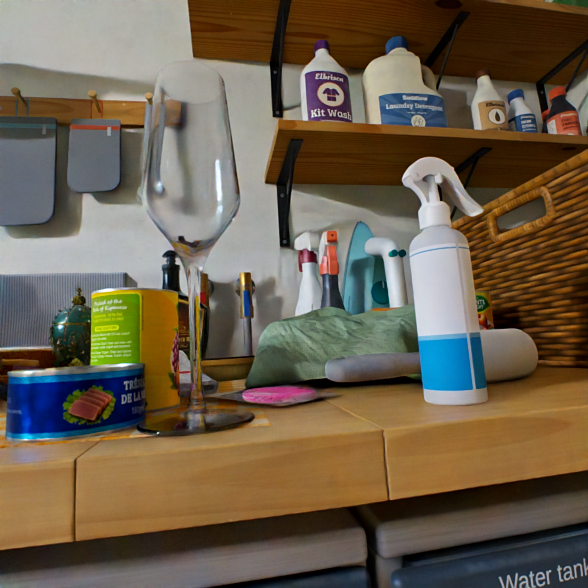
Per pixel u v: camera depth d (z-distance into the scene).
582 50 0.950
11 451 0.203
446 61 0.900
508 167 0.874
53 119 0.794
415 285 0.294
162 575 0.218
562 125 0.868
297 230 0.887
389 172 0.868
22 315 0.622
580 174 0.420
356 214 0.918
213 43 0.873
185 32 0.922
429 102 0.799
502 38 0.905
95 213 0.817
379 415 0.249
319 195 0.910
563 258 0.454
